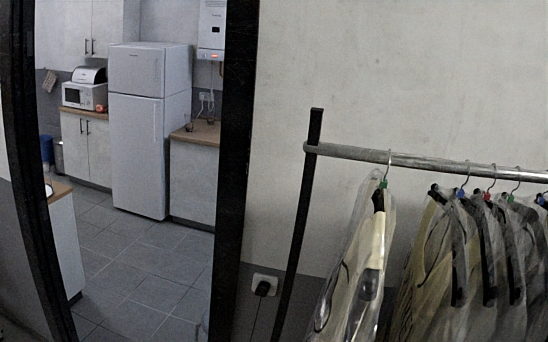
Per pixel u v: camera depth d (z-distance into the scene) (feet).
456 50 2.449
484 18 2.285
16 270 5.511
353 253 1.993
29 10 4.428
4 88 4.435
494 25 2.255
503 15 2.198
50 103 14.982
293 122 3.116
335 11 2.793
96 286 8.105
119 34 11.683
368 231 1.842
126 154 11.198
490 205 1.941
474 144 2.508
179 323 7.153
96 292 7.885
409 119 2.719
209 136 10.559
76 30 12.351
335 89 2.922
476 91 2.432
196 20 11.708
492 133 2.420
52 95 14.839
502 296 1.441
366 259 1.636
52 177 13.831
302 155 3.141
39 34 14.514
